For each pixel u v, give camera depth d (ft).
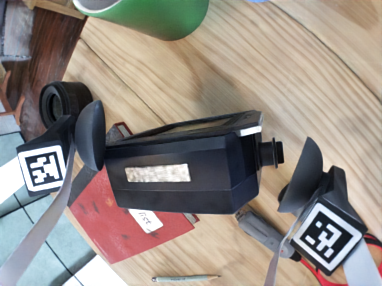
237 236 0.667
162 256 0.852
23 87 5.474
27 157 0.214
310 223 0.193
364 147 0.452
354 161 0.470
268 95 0.537
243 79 0.555
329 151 0.496
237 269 0.698
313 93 0.486
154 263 0.880
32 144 0.216
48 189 0.237
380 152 0.433
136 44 0.667
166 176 0.307
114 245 0.881
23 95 5.557
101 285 4.247
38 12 4.515
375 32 0.380
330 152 0.495
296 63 0.487
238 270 0.697
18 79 5.565
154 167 0.311
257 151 0.316
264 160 0.328
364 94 0.428
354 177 0.476
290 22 0.468
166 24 0.456
